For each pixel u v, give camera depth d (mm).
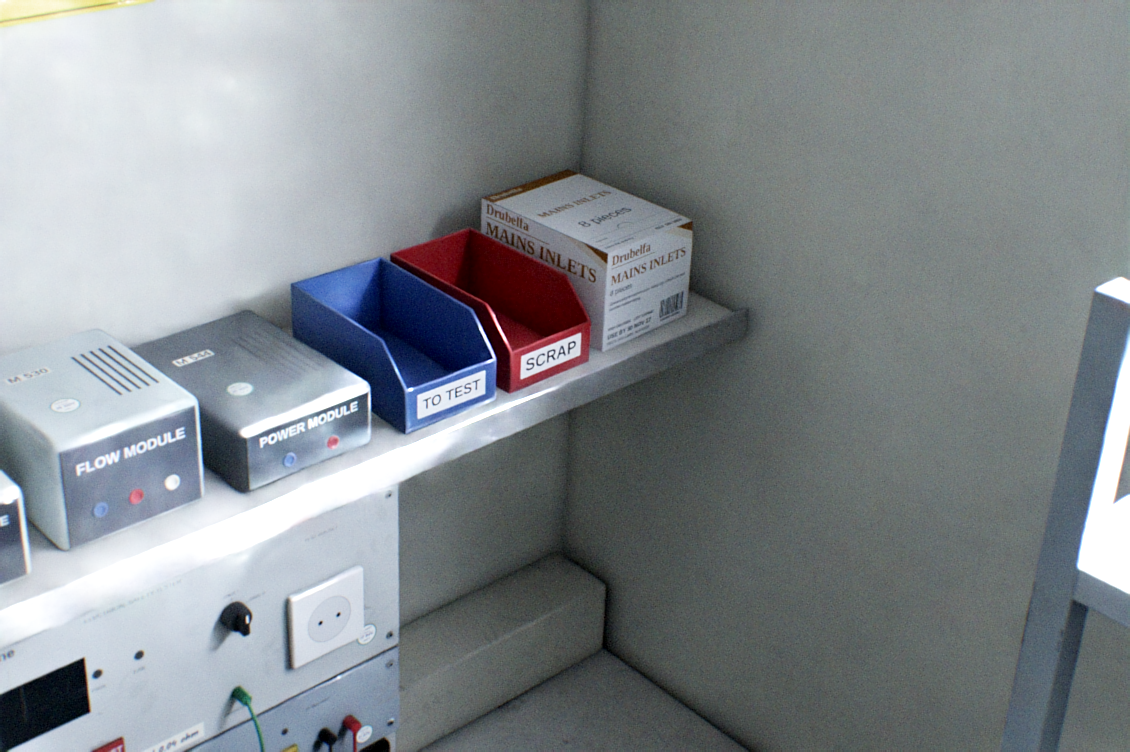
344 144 1795
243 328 1674
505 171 1977
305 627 1596
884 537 1858
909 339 1748
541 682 2230
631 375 1790
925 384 1749
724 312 1908
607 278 1768
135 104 1604
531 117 1973
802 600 1988
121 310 1680
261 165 1731
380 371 1637
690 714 2188
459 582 2201
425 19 1808
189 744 1561
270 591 1559
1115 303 1051
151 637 1480
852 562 1907
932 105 1641
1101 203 1533
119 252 1653
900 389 1777
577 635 2245
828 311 1822
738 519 2032
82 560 1430
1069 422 1103
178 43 1611
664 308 1862
